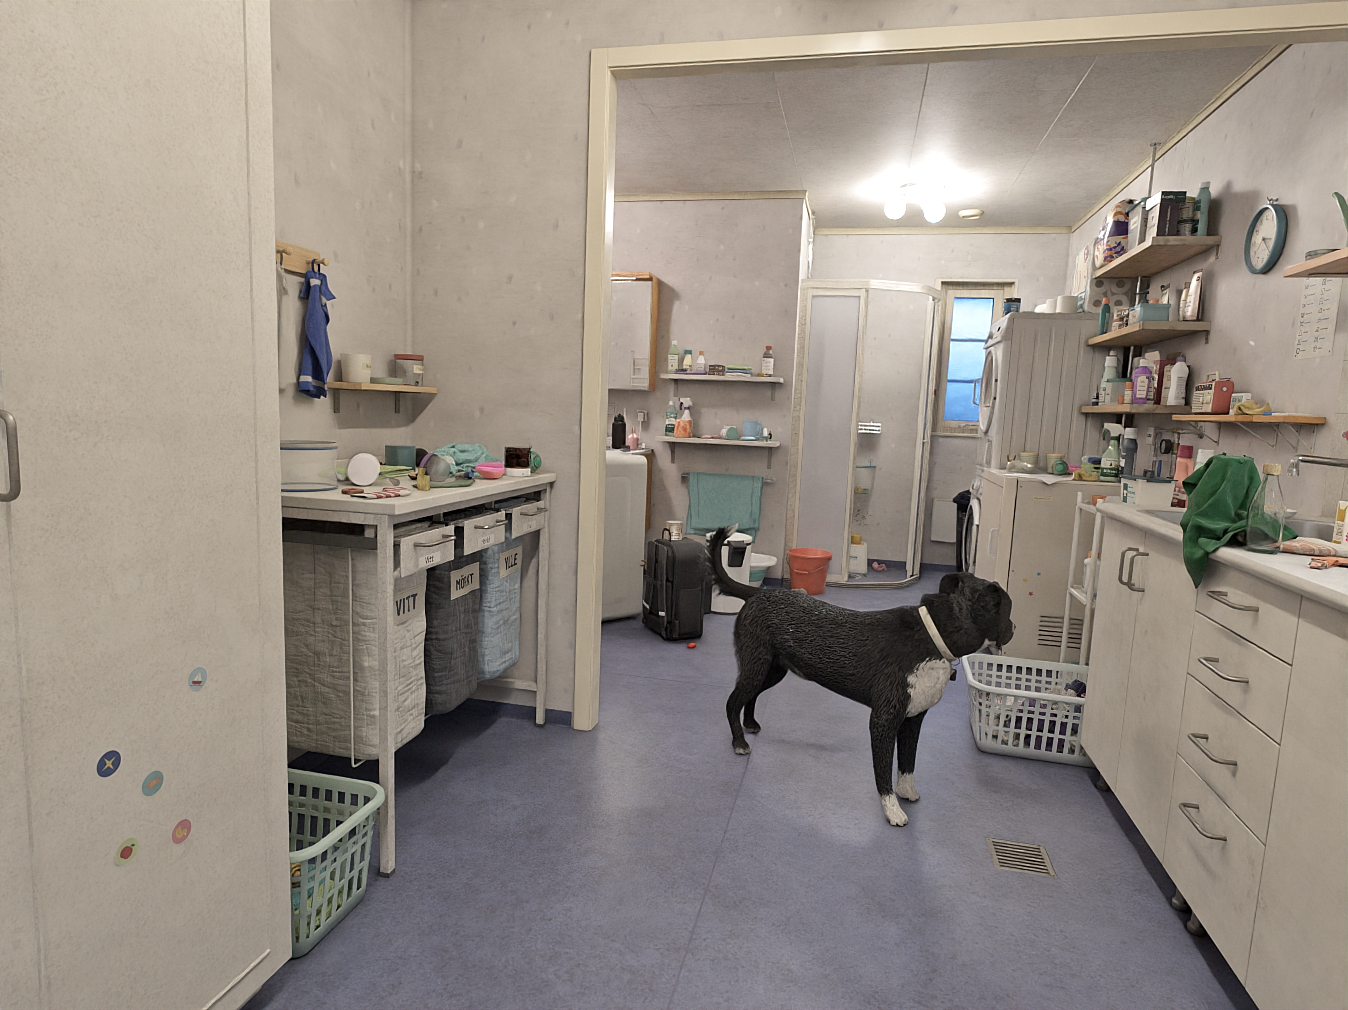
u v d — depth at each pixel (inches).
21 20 35.00
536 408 103.42
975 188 179.11
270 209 50.20
